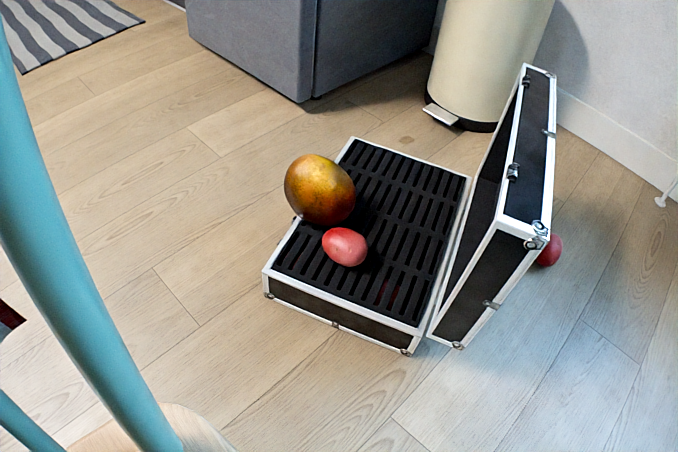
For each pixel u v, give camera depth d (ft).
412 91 4.527
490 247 1.678
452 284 2.522
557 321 2.783
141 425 0.657
